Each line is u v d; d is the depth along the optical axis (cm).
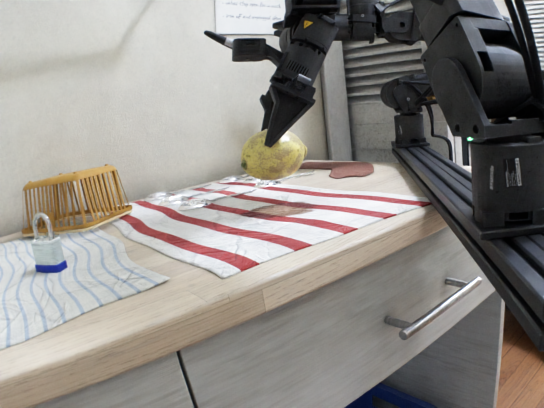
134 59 75.8
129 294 32.9
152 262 41.3
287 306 39.2
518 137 30.2
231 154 95.2
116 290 33.8
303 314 40.7
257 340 37.0
